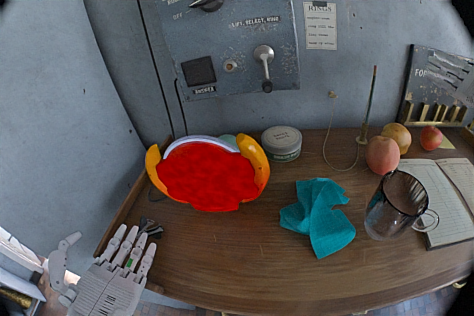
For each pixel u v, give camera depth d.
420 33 0.196
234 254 0.240
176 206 0.338
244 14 0.217
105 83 0.405
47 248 0.212
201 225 0.293
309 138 0.417
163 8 0.222
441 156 0.236
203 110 0.484
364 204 0.241
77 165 0.326
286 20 0.211
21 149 0.188
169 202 0.350
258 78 0.286
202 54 0.273
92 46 0.336
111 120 0.439
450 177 0.185
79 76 0.316
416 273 0.120
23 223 0.174
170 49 0.273
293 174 0.340
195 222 0.300
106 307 0.111
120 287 0.143
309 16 0.274
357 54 0.296
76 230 0.297
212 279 0.213
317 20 0.275
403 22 0.201
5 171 0.153
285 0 0.190
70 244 0.148
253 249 0.240
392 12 0.199
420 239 0.151
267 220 0.275
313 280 0.179
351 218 0.231
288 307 0.160
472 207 0.118
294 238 0.238
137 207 0.354
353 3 0.224
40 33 0.184
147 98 0.485
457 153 0.217
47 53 0.216
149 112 0.519
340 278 0.168
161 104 0.492
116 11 0.310
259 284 0.195
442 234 0.128
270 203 0.300
